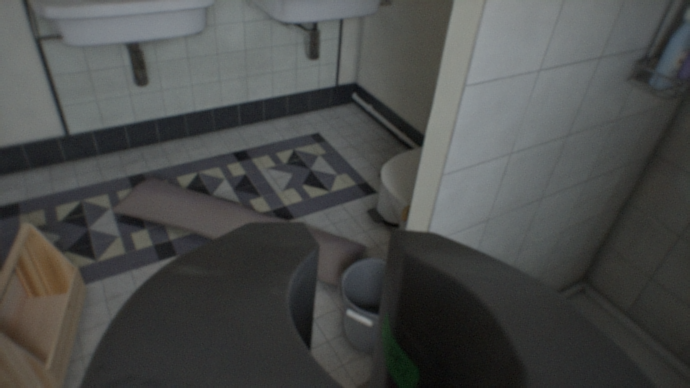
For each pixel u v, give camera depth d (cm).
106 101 226.7
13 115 209.8
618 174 146.2
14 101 206.9
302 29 236.7
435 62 231.5
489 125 96.0
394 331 10.6
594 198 146.9
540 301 7.7
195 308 6.5
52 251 157.9
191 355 5.6
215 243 9.6
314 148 261.7
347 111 298.9
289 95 279.1
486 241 124.7
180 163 240.4
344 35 276.5
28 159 222.8
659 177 152.3
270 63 260.9
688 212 147.4
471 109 90.0
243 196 223.7
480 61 83.7
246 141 261.7
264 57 257.0
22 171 224.5
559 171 123.9
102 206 210.0
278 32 253.0
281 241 10.0
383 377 11.4
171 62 232.4
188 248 194.2
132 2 159.6
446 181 99.3
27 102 209.8
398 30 250.0
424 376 9.5
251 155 251.3
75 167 230.6
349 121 288.9
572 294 182.7
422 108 249.5
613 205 159.2
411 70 249.2
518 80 92.6
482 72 85.6
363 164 253.2
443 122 93.2
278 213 216.1
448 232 111.7
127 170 232.2
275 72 265.9
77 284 163.8
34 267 160.2
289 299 7.4
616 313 176.3
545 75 96.3
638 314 171.2
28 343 154.0
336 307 176.6
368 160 256.7
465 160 98.6
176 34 176.4
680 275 154.5
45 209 205.4
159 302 6.6
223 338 5.9
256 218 193.7
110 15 157.8
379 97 281.9
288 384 5.3
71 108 220.2
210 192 224.0
